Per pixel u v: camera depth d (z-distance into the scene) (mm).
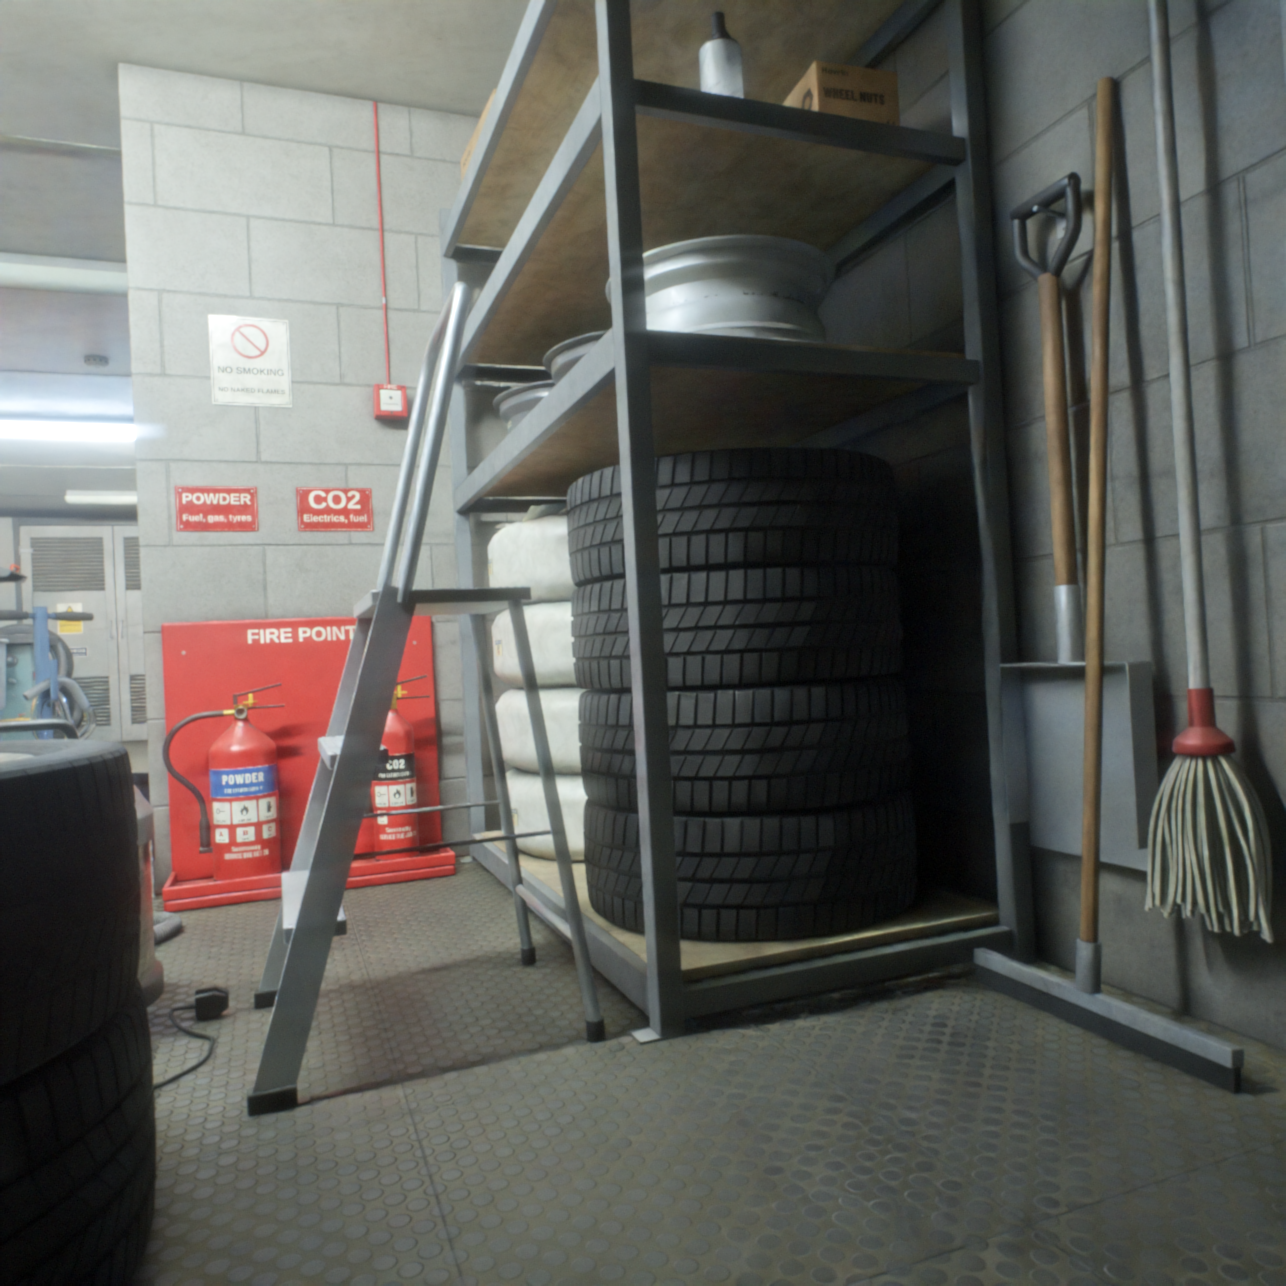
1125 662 1334
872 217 1894
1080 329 1468
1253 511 1222
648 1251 877
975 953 1515
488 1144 1088
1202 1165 969
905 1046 1291
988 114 1631
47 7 2269
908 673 1904
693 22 1800
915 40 1800
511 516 2814
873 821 1577
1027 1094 1138
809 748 1530
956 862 1792
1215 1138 1018
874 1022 1379
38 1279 734
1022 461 1592
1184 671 1325
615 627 1615
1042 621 1566
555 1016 1468
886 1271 831
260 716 2526
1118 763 1403
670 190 1750
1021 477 1596
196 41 2418
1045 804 1540
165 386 2496
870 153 1656
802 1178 984
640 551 1369
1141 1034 1229
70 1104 777
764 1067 1250
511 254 1949
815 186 1764
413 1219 948
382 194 2714
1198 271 1279
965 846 1767
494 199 2446
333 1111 1190
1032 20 1531
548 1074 1263
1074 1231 873
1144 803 1332
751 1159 1026
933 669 1831
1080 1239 861
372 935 1970
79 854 800
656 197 1774
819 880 1522
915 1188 955
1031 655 1592
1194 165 1278
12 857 731
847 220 1913
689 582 1547
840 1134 1068
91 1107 801
